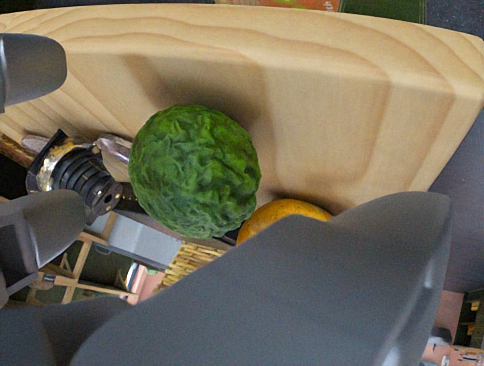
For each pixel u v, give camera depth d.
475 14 0.844
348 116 0.143
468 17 0.867
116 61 0.157
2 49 0.091
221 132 0.150
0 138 1.429
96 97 0.203
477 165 1.590
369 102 0.130
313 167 0.205
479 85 0.103
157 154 0.147
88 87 0.193
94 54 0.156
